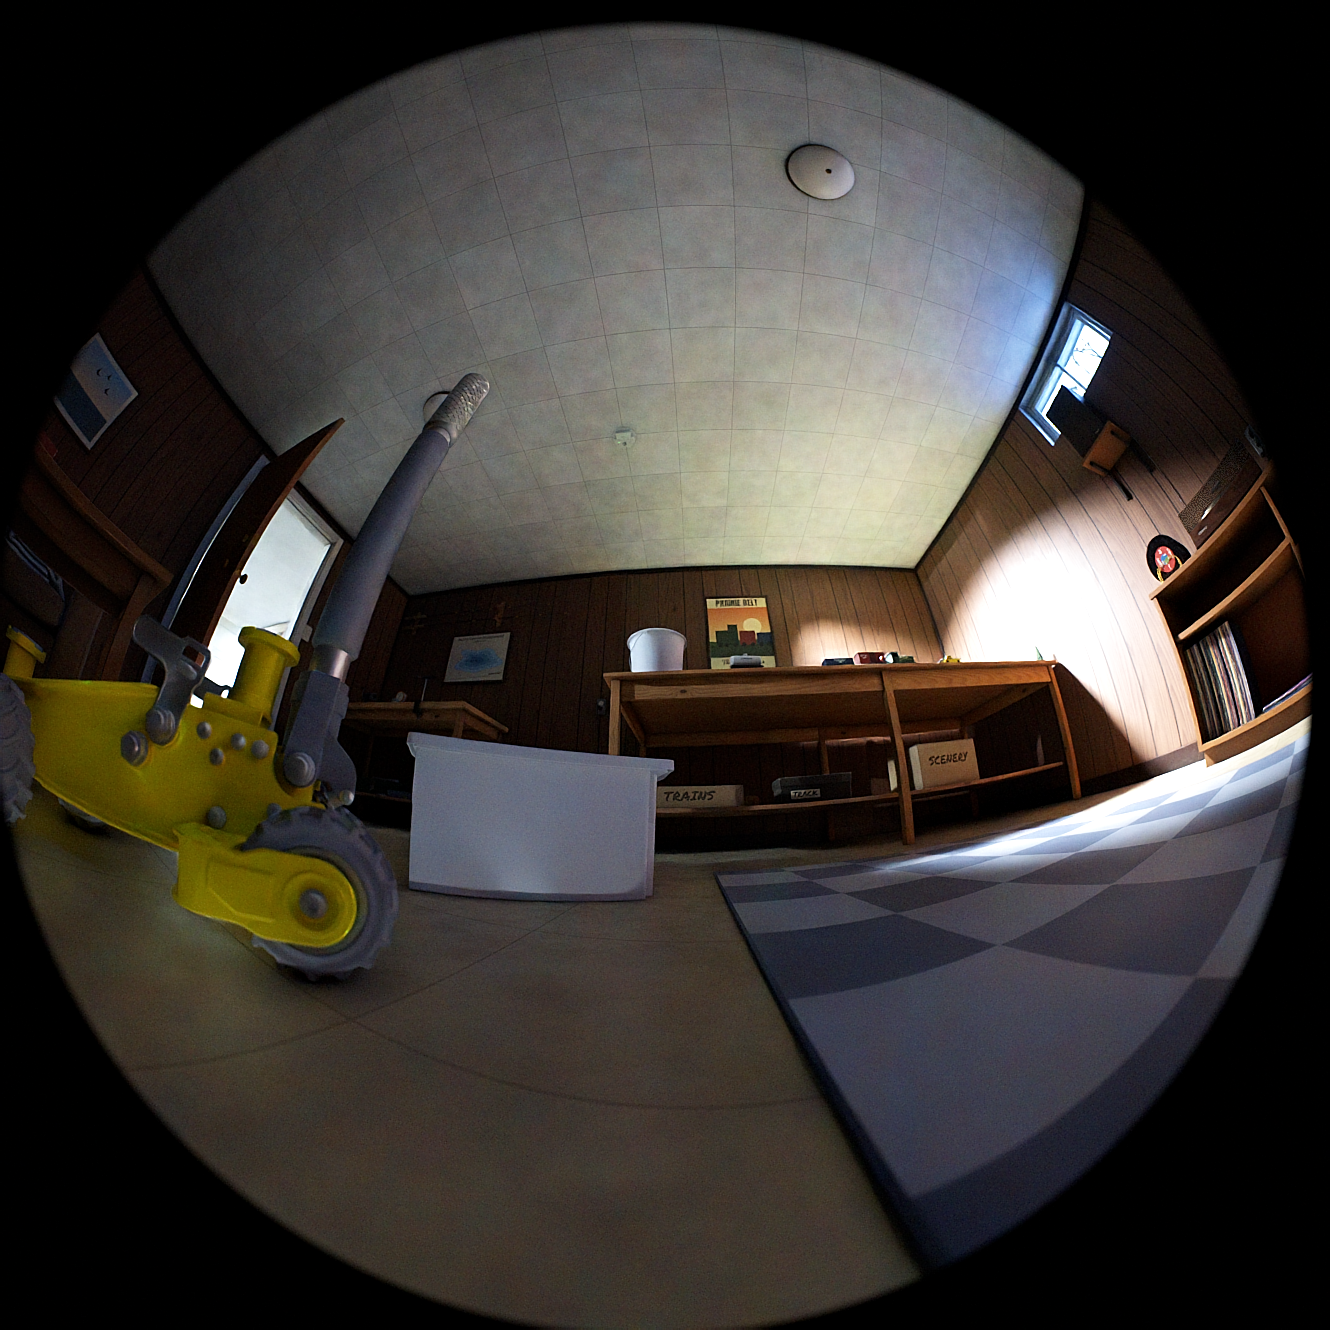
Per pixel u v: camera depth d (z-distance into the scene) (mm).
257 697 242
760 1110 94
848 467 1954
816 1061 121
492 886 560
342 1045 94
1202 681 311
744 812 1607
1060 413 790
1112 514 780
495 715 2665
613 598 2947
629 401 1662
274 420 1260
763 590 2837
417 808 555
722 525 2539
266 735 217
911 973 195
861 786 2196
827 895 547
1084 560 1035
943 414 1441
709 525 2545
